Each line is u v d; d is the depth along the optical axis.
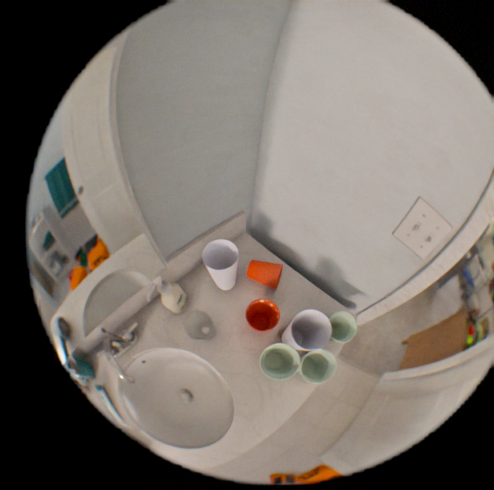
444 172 0.164
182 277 0.431
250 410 0.207
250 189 0.517
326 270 0.505
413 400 0.267
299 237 0.511
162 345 0.272
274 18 0.114
